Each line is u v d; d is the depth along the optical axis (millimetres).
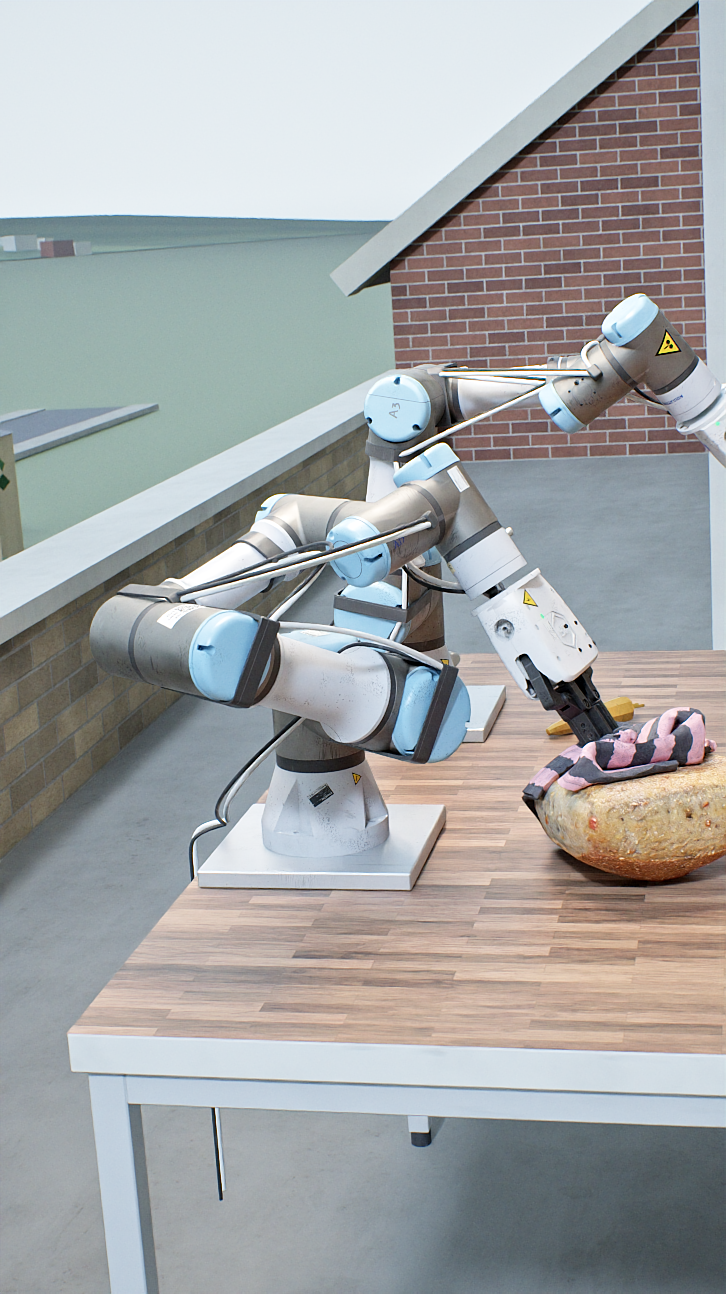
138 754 5085
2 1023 3368
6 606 4336
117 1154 1490
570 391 2011
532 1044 1390
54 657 4626
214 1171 2784
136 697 5259
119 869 4159
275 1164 2794
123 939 3739
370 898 1715
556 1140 2812
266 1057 1431
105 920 3850
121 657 1586
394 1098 1427
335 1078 1423
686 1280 2420
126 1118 1480
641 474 9867
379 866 1747
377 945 1602
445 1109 1421
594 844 1627
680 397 2002
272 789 1816
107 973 3569
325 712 1630
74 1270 2537
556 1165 2737
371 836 1798
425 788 2040
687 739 1666
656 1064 1366
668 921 1614
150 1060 1452
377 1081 1416
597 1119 1397
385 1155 2800
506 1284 2438
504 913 1657
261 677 1535
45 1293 2485
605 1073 1376
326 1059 1420
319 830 1778
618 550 7691
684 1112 1381
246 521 6491
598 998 1464
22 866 4221
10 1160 2856
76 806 4648
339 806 1782
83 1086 3094
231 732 5250
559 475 10026
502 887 1722
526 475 10107
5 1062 3204
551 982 1501
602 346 2003
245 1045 1432
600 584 7010
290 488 7152
